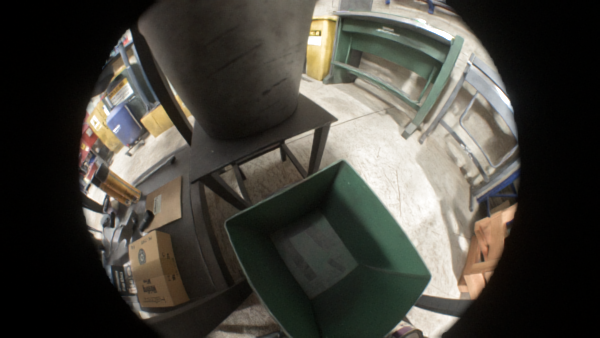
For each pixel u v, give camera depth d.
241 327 0.201
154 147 0.749
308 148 0.741
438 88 0.449
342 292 0.265
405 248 0.158
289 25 0.078
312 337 0.092
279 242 0.446
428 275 0.102
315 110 0.238
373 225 0.235
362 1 0.509
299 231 0.466
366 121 0.956
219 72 0.088
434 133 0.929
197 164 0.155
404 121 1.063
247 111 0.146
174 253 0.190
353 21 0.657
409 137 0.896
